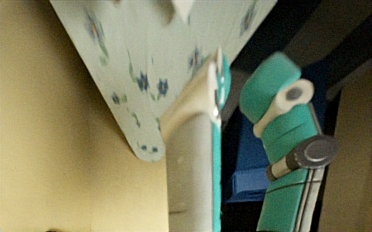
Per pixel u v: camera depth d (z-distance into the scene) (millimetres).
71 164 309
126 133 292
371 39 553
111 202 435
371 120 646
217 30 134
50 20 232
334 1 466
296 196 51
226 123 1028
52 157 246
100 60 162
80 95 341
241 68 671
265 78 53
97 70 173
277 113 54
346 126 726
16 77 175
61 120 269
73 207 322
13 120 173
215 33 136
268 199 60
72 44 299
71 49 296
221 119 992
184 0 105
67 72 284
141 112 236
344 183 728
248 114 65
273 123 56
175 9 122
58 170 264
